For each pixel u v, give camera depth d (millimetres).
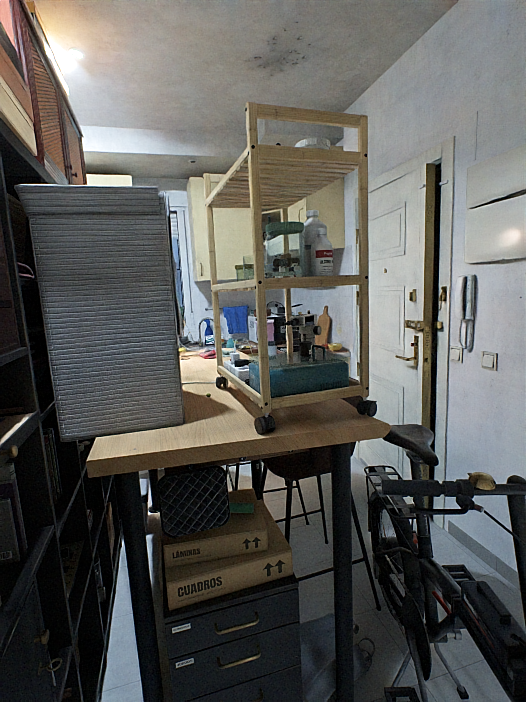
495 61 1612
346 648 1222
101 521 1662
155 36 1897
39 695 807
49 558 1022
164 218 1028
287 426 1068
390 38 2009
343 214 2954
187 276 3838
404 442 1287
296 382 1040
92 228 982
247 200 1345
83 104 2521
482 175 1694
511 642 792
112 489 2114
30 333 1158
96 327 1019
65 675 989
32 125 1121
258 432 1016
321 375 1063
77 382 1025
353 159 985
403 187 2160
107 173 3397
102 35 1869
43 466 985
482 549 1920
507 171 1570
